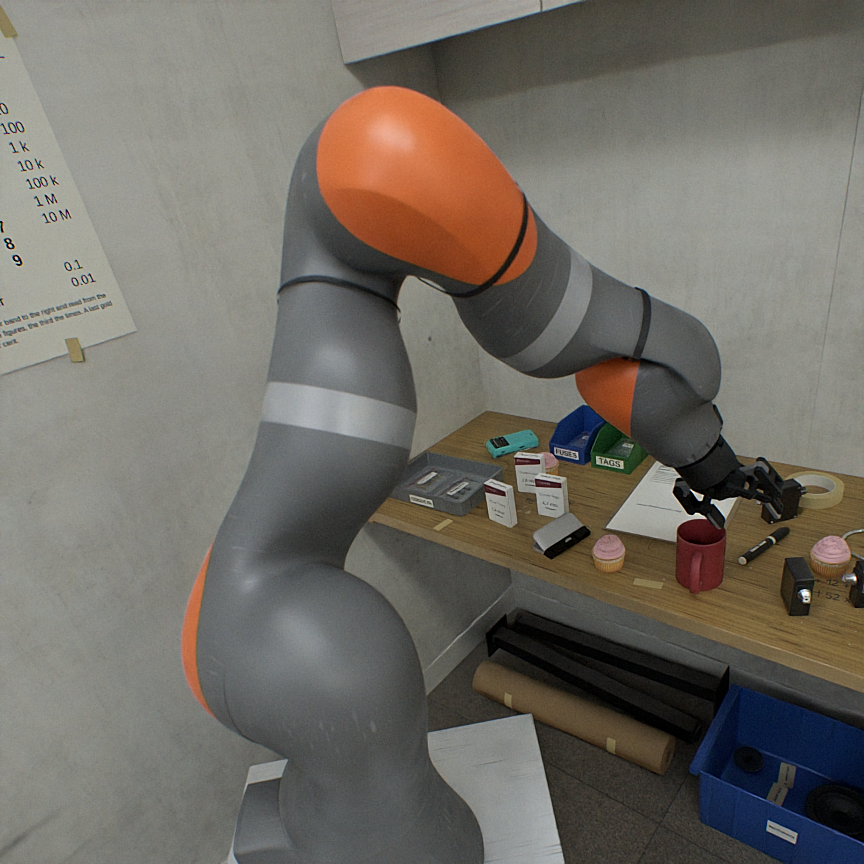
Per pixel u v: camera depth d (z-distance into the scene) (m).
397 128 0.470
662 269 1.366
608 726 1.696
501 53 1.343
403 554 1.776
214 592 0.554
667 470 1.455
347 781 0.557
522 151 1.425
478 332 0.647
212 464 1.266
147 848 1.368
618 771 1.692
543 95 1.334
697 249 1.301
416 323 1.599
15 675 1.082
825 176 1.108
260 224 1.221
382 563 1.719
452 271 0.546
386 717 0.539
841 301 1.189
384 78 1.354
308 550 0.589
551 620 2.218
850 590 1.029
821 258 1.174
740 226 1.230
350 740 0.527
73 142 0.963
